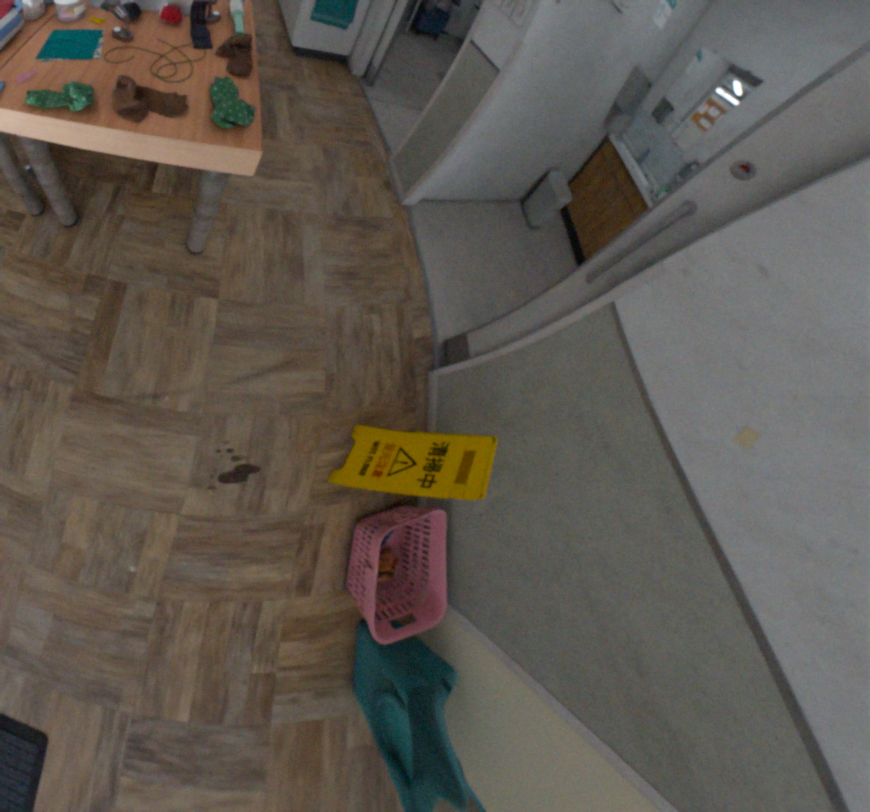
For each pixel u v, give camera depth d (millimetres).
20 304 987
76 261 1156
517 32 693
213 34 1023
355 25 2136
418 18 2865
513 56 718
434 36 3026
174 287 1100
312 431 632
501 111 921
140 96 757
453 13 2967
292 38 2328
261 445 617
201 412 733
